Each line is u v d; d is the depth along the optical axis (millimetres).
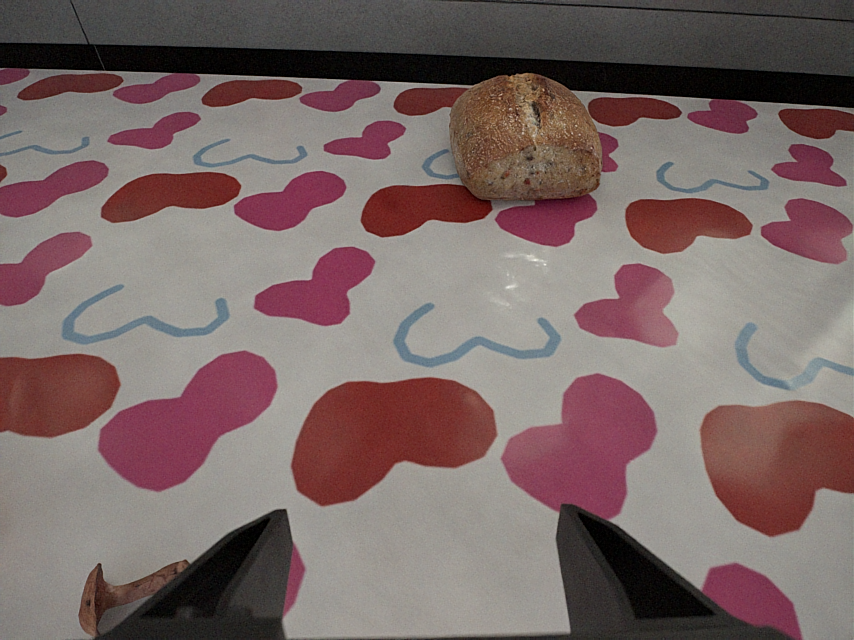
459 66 934
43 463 348
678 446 368
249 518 326
